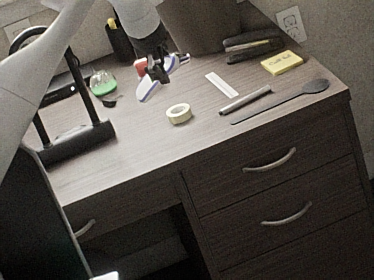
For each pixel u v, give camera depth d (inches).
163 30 73.80
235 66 88.71
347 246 85.14
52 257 67.63
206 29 91.55
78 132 82.82
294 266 84.44
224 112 80.64
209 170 78.54
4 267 66.72
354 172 82.30
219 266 82.37
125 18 71.12
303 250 84.02
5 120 53.24
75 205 75.75
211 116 81.31
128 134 83.15
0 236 65.86
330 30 106.96
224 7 91.50
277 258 83.62
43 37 54.55
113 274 63.88
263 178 80.14
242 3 102.31
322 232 83.82
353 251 85.53
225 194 79.78
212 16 91.12
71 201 75.73
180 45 93.75
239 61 89.19
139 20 71.23
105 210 77.49
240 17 98.97
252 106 80.59
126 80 93.68
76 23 55.35
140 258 111.21
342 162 81.59
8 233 65.95
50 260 67.65
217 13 91.22
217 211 80.21
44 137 81.71
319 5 105.47
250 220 81.39
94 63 100.23
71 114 90.59
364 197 83.58
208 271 82.68
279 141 79.20
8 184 64.88
